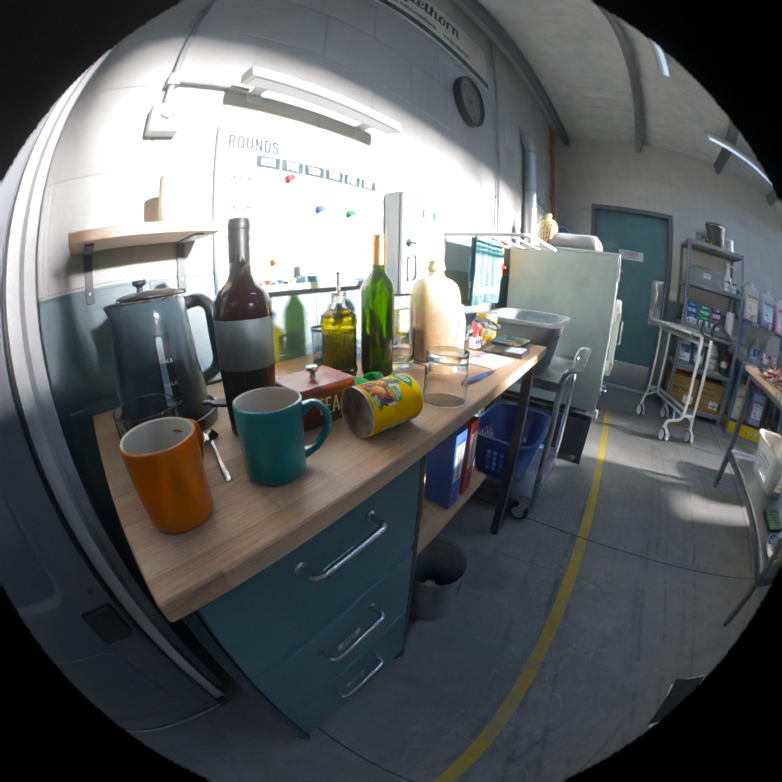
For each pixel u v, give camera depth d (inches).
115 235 13.77
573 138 107.90
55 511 10.74
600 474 68.92
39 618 6.65
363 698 26.66
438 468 44.60
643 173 93.61
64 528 11.13
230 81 19.12
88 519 14.42
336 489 13.90
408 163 41.18
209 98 18.58
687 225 88.46
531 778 10.21
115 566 15.98
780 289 56.34
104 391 19.69
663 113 53.88
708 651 15.27
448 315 30.03
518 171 76.58
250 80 18.10
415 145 41.26
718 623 19.82
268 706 13.82
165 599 7.47
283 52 21.17
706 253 85.86
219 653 10.53
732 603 21.27
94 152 13.04
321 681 18.11
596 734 14.23
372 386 17.90
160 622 18.97
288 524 11.65
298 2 17.63
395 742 20.62
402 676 29.79
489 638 34.38
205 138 20.22
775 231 45.52
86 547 12.60
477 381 27.98
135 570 22.87
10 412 8.26
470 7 34.85
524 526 55.16
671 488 59.46
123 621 13.61
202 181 21.66
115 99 11.60
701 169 71.25
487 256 55.85
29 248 8.73
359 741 20.65
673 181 85.09
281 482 13.76
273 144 24.90
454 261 57.52
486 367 31.88
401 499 20.16
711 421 91.84
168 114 15.56
